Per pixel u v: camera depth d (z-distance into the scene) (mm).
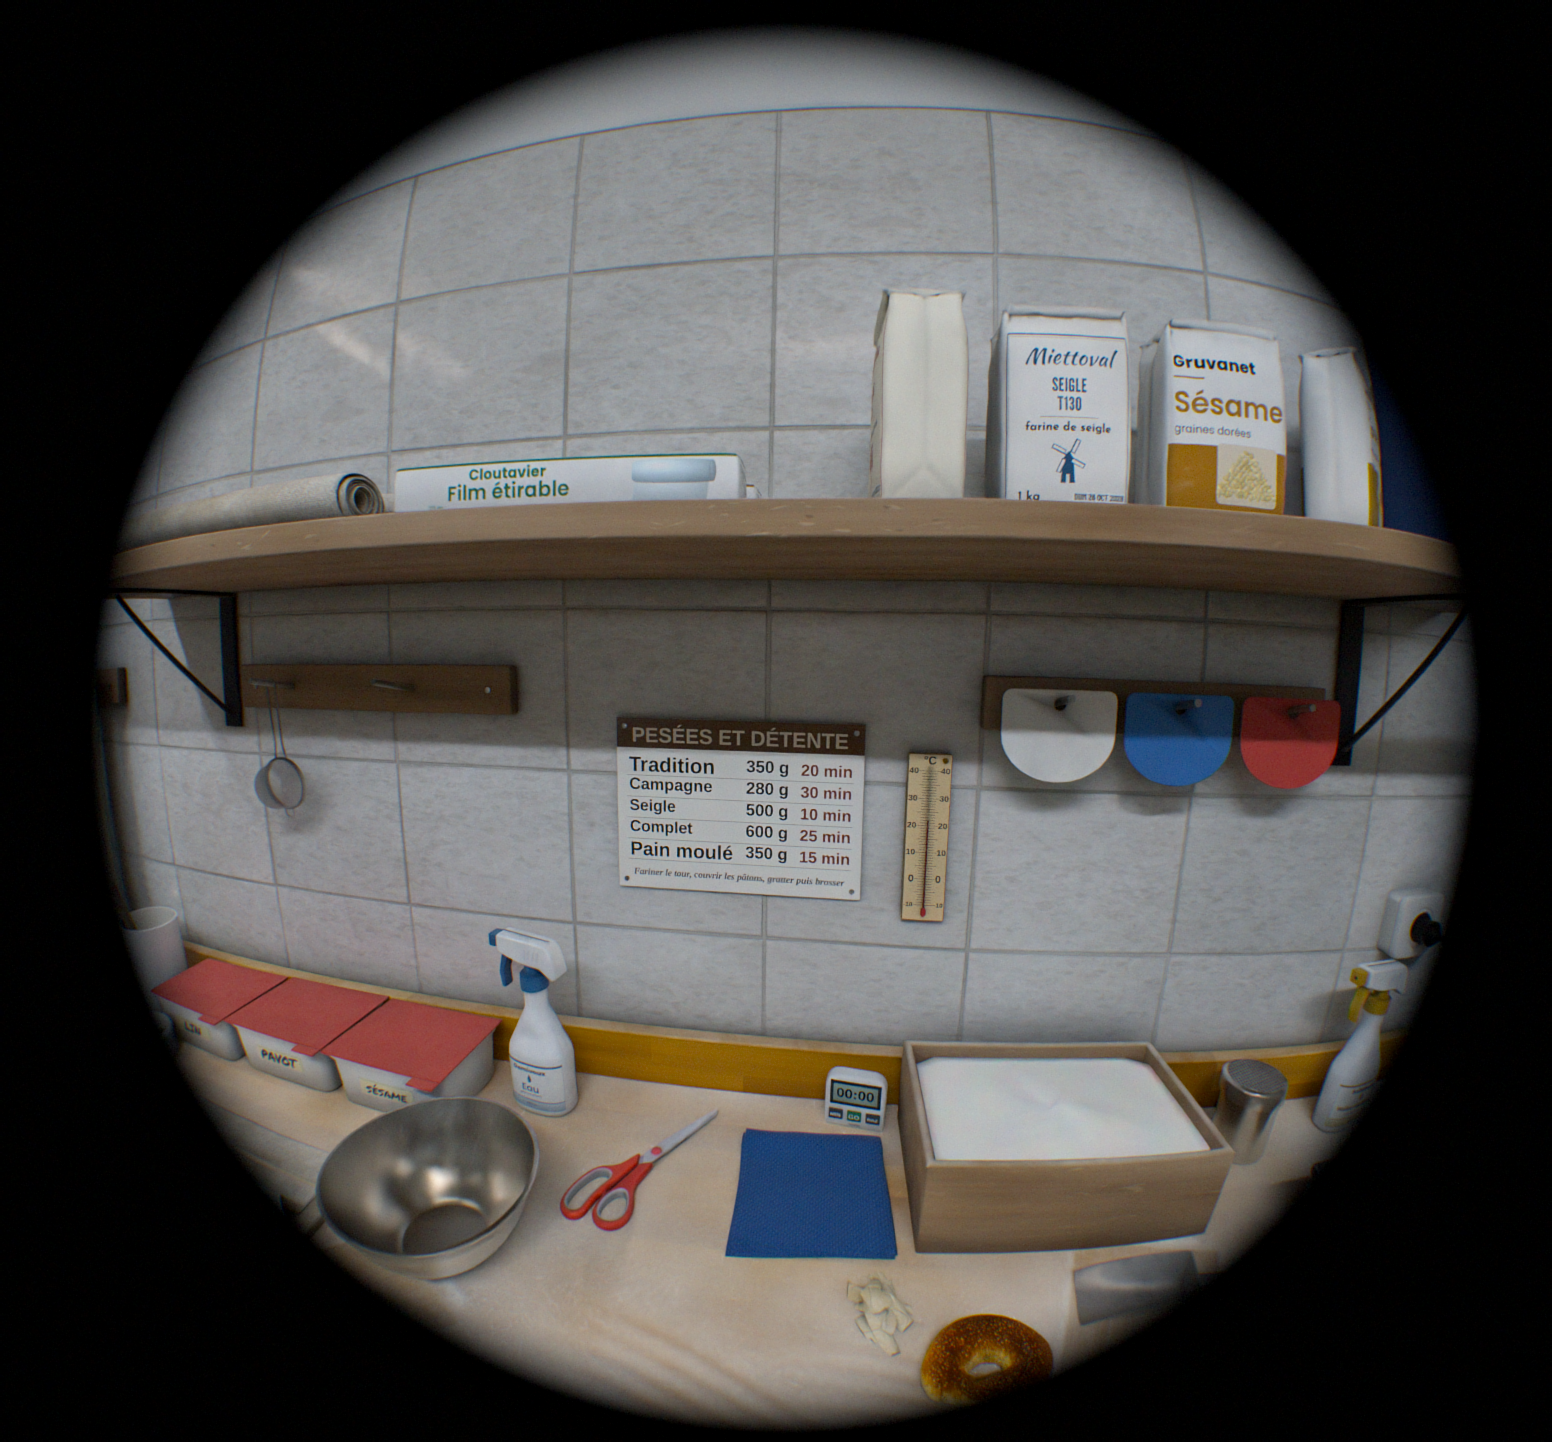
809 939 739
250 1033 668
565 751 742
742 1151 637
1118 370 462
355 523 460
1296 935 673
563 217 660
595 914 765
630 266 661
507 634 731
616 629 716
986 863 704
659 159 640
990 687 659
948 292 452
